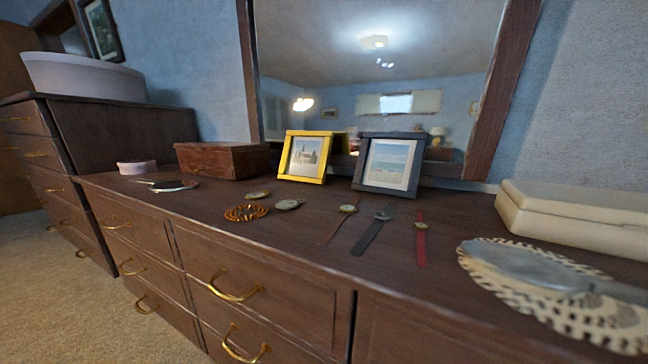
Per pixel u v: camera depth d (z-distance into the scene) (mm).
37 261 1099
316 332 280
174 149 930
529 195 293
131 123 780
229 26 749
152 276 560
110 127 730
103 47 1193
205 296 426
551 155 454
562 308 175
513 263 203
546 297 185
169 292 532
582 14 378
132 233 527
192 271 418
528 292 189
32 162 915
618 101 389
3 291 896
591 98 403
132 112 777
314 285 252
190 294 474
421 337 200
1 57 1491
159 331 730
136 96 841
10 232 1392
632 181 411
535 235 289
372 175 505
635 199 283
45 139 660
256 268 302
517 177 494
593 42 381
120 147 764
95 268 1051
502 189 387
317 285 249
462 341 182
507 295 188
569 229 268
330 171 736
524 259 209
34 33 1593
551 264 202
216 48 809
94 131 697
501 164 500
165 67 995
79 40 2494
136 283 668
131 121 779
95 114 692
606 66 383
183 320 550
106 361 634
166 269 489
